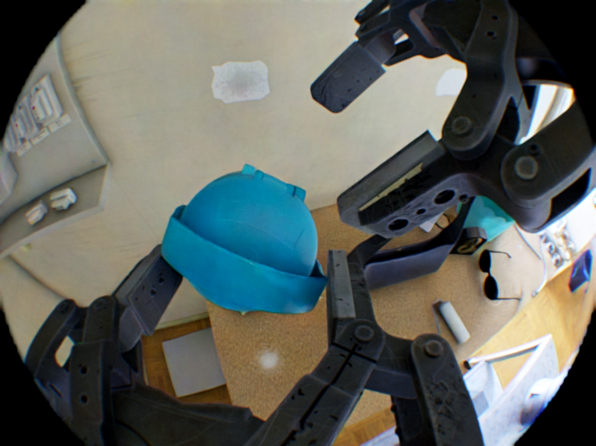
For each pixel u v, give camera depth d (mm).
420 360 52
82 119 268
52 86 190
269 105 409
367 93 449
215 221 97
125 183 420
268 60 338
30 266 444
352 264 96
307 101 427
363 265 436
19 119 156
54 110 211
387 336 65
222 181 103
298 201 110
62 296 620
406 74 430
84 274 583
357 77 112
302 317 520
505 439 349
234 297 75
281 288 79
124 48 234
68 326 58
